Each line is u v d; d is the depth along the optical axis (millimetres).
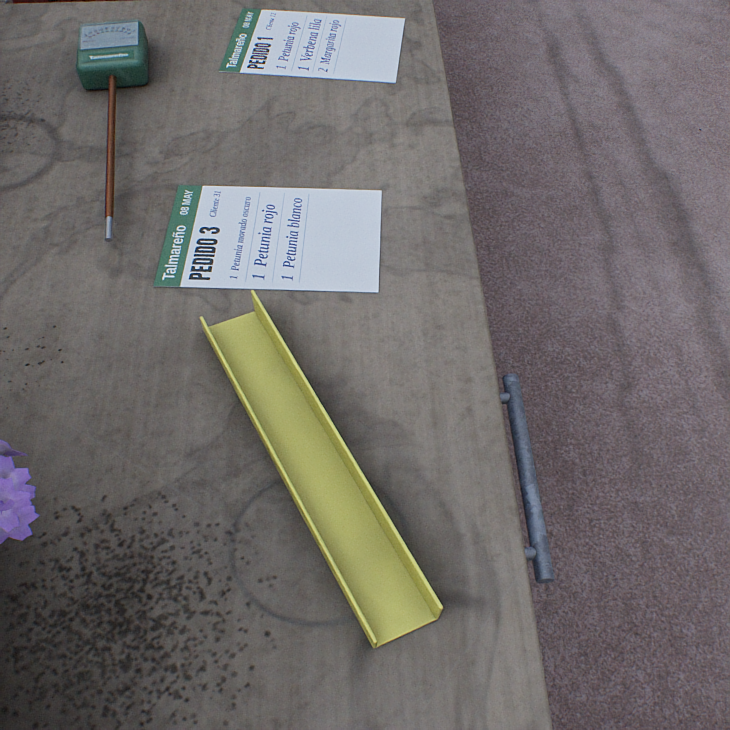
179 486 451
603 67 1986
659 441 1364
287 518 441
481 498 450
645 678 1136
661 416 1393
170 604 412
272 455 449
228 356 501
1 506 316
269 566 425
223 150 616
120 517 439
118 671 391
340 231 566
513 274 1578
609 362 1459
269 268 545
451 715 383
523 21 2099
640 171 1762
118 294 531
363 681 391
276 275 541
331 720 380
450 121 641
